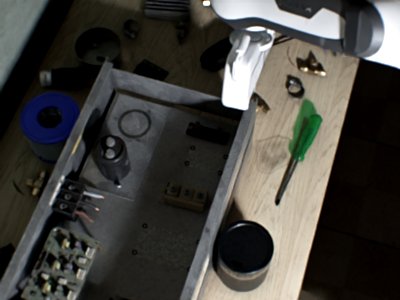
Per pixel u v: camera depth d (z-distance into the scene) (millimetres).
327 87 1321
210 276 1144
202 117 1202
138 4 1415
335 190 1897
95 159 1159
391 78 2072
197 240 1093
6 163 1241
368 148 1959
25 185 1220
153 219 1111
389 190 1898
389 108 2022
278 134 1272
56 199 1096
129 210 1118
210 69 1327
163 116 1200
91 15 1401
